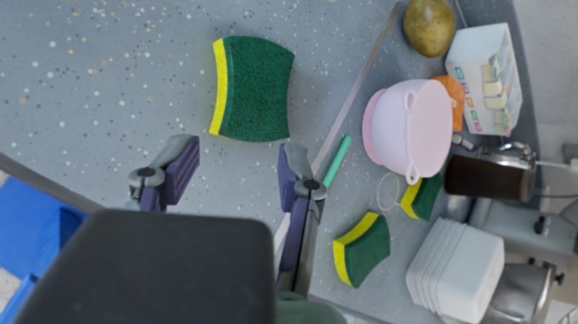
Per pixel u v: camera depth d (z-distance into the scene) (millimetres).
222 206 267
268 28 278
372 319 461
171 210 237
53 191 182
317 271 360
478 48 488
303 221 85
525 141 786
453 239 525
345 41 348
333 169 343
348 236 381
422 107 342
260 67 245
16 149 166
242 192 279
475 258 478
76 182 191
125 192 213
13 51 158
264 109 252
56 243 625
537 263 799
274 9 280
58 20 172
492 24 543
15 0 153
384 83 408
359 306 431
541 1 466
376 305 463
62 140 183
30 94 168
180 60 229
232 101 232
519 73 607
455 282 461
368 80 384
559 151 774
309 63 316
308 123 324
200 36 237
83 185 194
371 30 378
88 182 196
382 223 393
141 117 215
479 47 488
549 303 1065
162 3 214
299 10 299
